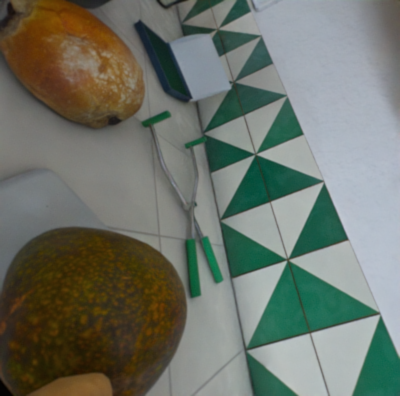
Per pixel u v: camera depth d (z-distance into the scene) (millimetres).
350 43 458
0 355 82
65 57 159
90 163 194
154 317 95
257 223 378
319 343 298
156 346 92
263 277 347
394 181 347
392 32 439
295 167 393
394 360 272
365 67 429
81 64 164
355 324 294
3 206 122
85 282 89
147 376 91
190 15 639
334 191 368
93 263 95
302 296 323
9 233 120
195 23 619
